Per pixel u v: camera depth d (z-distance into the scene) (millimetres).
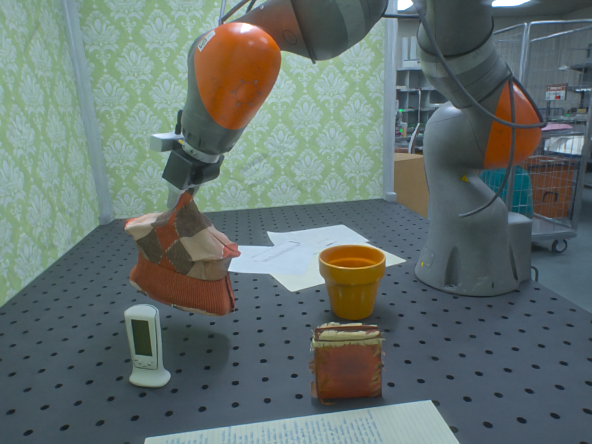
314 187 1844
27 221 1145
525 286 958
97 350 788
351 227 1480
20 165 1134
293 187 1832
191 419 599
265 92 627
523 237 970
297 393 641
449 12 666
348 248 917
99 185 1694
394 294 951
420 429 559
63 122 1434
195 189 763
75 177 1495
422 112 7295
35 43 1281
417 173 2390
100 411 626
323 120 1770
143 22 1585
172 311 926
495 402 602
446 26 692
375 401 615
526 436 540
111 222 1726
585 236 3584
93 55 1594
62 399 657
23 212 1129
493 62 768
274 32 668
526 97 800
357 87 1751
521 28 7293
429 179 978
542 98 7675
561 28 7368
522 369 671
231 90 598
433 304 895
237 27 576
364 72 1738
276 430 570
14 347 815
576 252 3240
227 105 613
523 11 6833
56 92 1399
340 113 1771
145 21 1585
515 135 779
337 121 1778
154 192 1762
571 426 553
